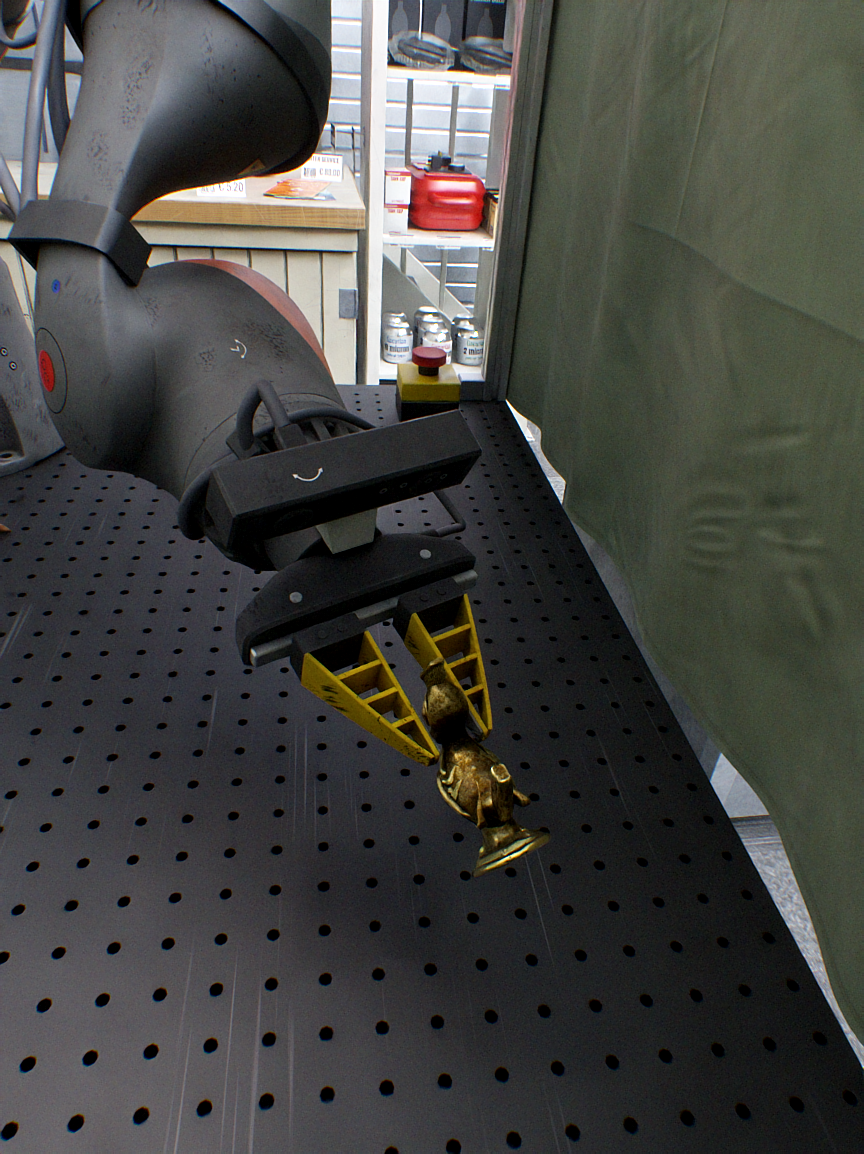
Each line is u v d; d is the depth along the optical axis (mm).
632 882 428
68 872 412
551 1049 354
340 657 364
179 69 384
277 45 398
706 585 516
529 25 780
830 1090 347
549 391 854
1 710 504
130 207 399
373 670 352
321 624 356
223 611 605
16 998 357
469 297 3609
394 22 2035
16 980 364
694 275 533
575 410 787
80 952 377
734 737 499
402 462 349
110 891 404
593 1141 325
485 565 682
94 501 730
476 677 368
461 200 2023
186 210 1460
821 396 402
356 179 3267
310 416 388
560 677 566
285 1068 340
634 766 499
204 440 390
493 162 2272
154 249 1521
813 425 409
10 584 616
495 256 920
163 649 563
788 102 410
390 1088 343
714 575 507
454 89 2260
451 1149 328
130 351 386
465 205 2030
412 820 453
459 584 401
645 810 470
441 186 2056
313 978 374
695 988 381
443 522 739
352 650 365
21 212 400
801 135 402
